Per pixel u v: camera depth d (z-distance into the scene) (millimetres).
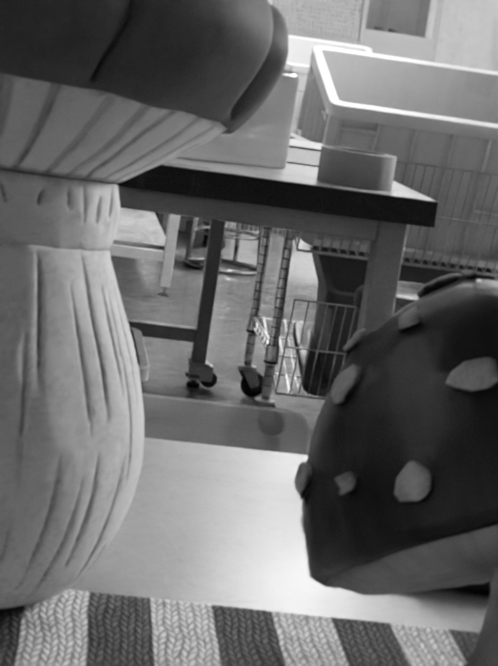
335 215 2117
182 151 531
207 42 465
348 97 4211
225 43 471
